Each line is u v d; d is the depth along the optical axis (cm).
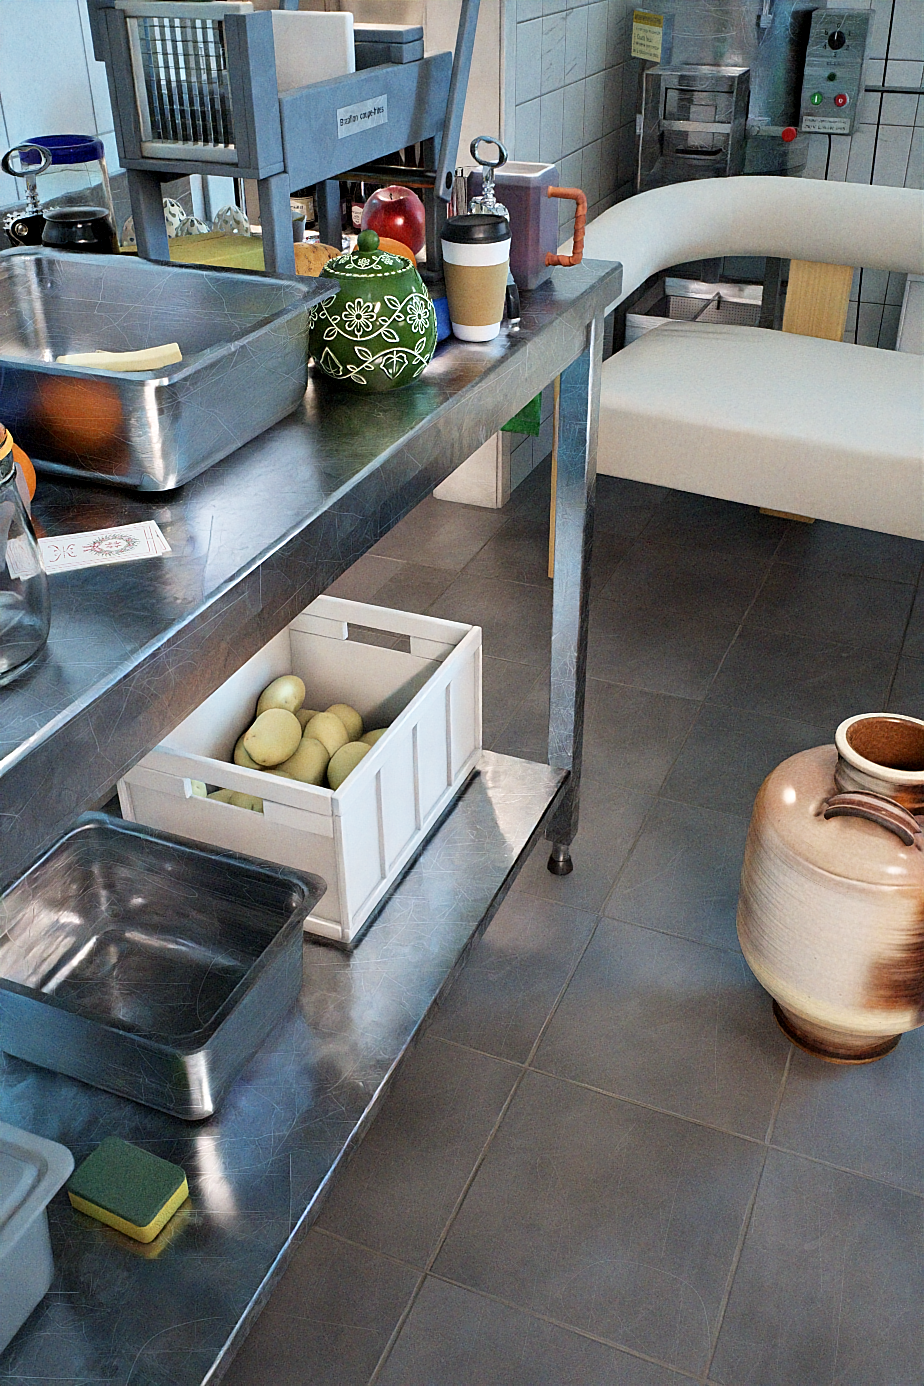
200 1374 107.3
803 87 291.7
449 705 164.0
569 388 150.9
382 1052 136.4
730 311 352.8
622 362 258.4
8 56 134.0
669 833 198.7
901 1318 132.1
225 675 87.3
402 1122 153.1
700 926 181.2
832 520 228.6
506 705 229.4
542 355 127.0
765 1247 139.0
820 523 292.3
